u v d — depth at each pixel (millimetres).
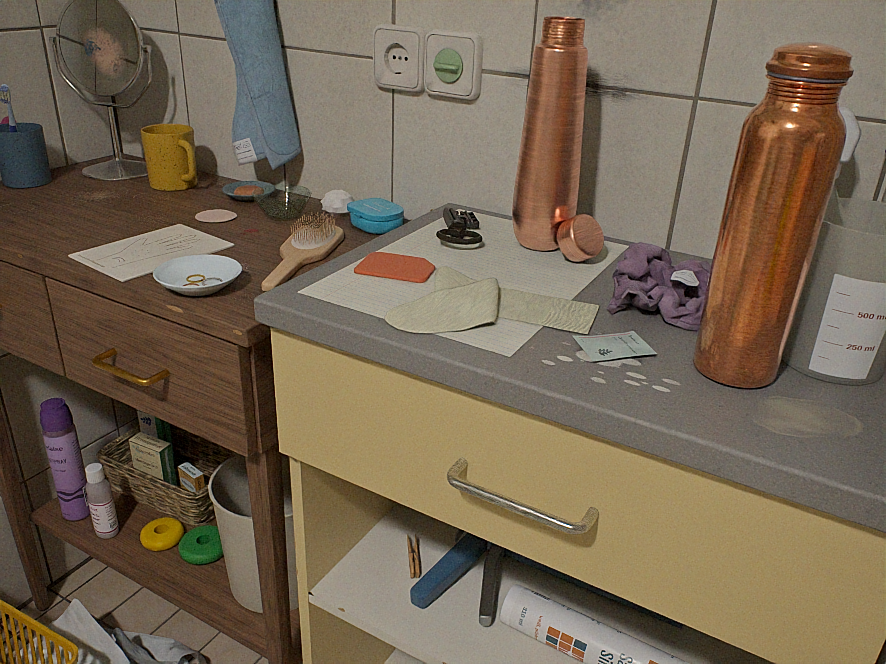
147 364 885
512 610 890
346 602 938
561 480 653
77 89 1209
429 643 889
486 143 996
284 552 974
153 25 1213
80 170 1251
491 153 998
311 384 768
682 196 893
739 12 790
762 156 543
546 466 655
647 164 899
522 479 674
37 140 1139
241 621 1166
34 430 1365
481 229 949
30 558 1372
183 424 895
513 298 761
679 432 566
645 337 703
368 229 1030
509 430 660
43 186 1166
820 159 532
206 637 1398
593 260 870
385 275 797
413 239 907
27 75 1185
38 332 982
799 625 589
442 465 718
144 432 1447
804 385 635
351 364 728
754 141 546
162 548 1284
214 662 1351
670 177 892
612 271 845
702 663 879
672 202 902
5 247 942
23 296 967
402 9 983
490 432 672
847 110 708
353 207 1044
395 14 992
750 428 574
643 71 861
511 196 1007
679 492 597
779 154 535
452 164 1034
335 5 1030
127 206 1098
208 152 1260
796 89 525
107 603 1459
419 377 690
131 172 1225
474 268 834
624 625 924
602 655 840
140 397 919
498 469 684
